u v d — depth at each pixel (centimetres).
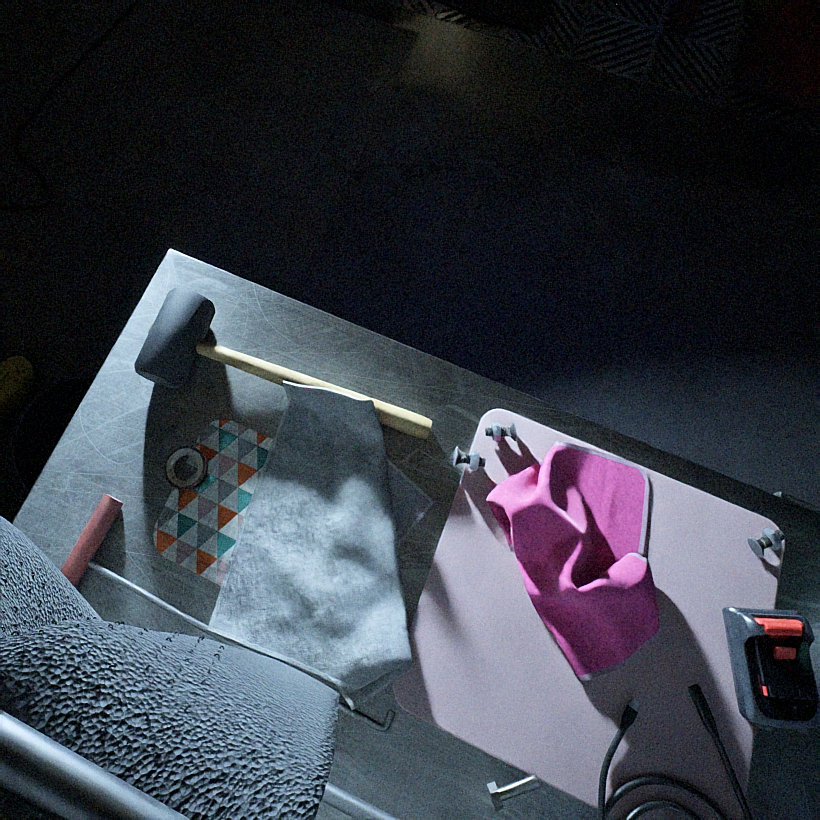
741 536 71.9
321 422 77.8
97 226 187.8
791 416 162.6
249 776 23.4
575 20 216.8
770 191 187.1
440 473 75.6
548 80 203.9
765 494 73.9
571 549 68.5
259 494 74.7
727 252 180.1
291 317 83.4
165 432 78.1
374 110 201.1
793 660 65.2
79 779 22.0
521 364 169.3
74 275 182.0
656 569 70.8
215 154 196.3
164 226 187.3
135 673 25.9
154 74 208.4
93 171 195.0
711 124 196.3
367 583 70.5
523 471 74.1
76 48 213.3
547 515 69.2
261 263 182.1
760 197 186.4
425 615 69.6
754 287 175.9
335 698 33.1
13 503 158.9
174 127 200.4
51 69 210.2
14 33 216.4
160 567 72.4
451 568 71.3
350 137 197.5
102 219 188.6
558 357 169.8
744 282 176.6
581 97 201.2
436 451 76.5
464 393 79.1
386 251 182.6
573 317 173.9
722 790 63.2
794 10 173.6
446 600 70.1
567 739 65.1
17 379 165.7
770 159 191.1
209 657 29.3
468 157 193.8
